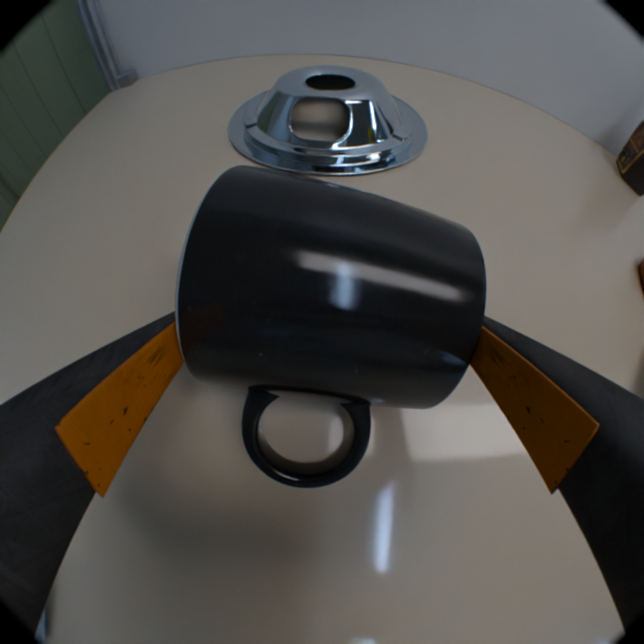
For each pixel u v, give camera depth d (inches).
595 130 11.42
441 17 8.56
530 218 7.93
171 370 3.17
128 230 7.18
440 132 9.29
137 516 4.64
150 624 3.47
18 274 6.65
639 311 7.02
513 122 10.61
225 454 5.33
